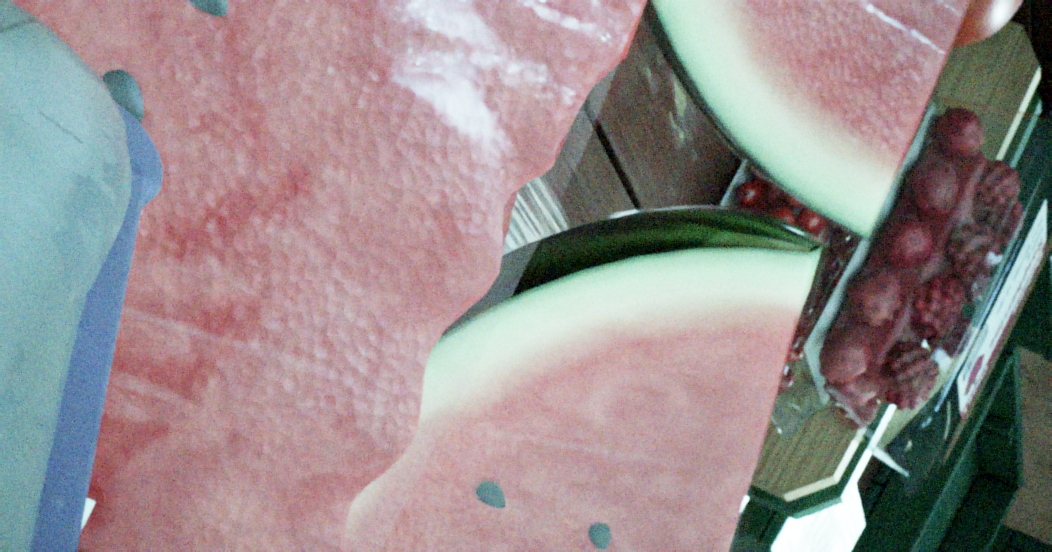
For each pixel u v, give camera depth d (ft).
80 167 0.167
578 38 0.774
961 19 1.248
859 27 1.232
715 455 1.208
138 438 0.738
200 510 0.742
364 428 0.756
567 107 0.775
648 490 1.216
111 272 0.169
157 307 0.740
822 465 2.366
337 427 0.753
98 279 0.167
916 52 1.239
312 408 0.750
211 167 0.747
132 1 0.740
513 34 0.768
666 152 1.822
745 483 1.219
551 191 1.632
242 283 0.748
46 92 0.171
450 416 1.190
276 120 0.752
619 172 1.766
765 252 1.157
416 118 0.760
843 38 1.232
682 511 1.225
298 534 0.754
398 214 0.758
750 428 1.203
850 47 1.233
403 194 0.759
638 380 1.188
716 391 1.192
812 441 2.388
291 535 0.752
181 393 0.741
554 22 0.771
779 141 1.234
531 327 1.169
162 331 0.740
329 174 0.755
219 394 0.744
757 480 2.390
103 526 0.736
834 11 1.228
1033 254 1.931
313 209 0.754
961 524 4.987
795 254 1.159
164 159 0.743
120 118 0.185
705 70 1.223
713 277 1.162
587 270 1.157
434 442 1.197
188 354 0.742
